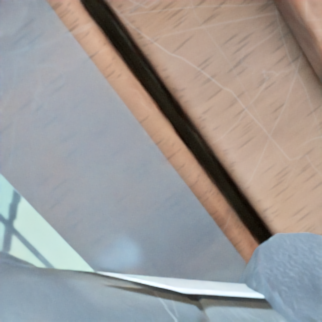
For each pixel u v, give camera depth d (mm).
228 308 50
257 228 252
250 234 212
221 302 51
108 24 214
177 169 194
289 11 174
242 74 189
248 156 199
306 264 59
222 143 195
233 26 183
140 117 185
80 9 171
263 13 184
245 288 55
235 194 231
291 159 203
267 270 56
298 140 202
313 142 203
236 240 209
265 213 209
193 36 181
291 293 54
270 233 215
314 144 204
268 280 54
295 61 192
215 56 185
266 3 183
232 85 189
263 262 57
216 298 51
